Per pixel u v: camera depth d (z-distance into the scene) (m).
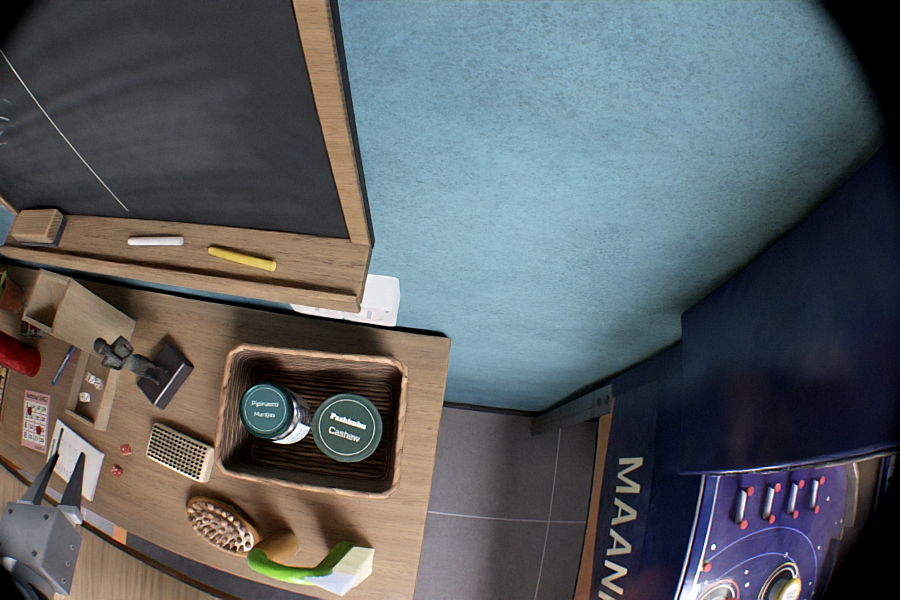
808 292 0.262
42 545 0.224
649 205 0.338
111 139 0.312
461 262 0.496
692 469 0.399
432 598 1.281
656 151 0.277
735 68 0.187
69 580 0.236
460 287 0.561
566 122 0.273
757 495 0.530
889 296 0.165
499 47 0.225
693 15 0.166
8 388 0.659
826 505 0.511
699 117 0.234
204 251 0.444
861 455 0.177
